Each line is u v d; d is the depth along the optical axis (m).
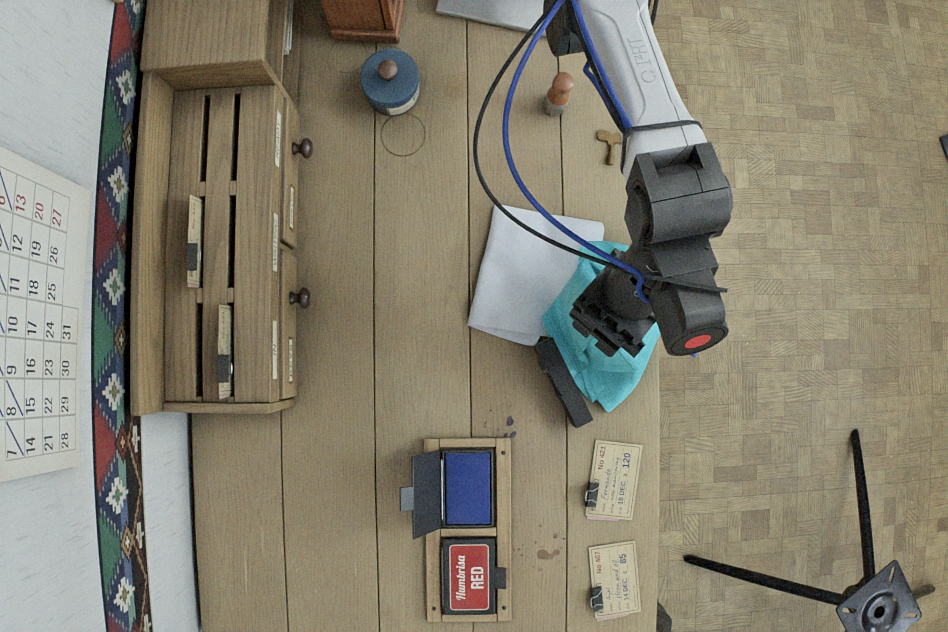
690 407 1.735
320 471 0.980
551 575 0.974
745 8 1.794
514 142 1.007
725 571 1.642
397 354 0.990
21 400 0.560
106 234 0.745
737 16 1.792
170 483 0.914
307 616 0.969
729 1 1.794
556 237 0.993
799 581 1.712
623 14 0.618
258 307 0.861
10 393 0.544
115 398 0.764
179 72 0.818
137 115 0.816
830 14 1.796
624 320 0.706
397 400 0.986
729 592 1.710
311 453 0.981
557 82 0.911
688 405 1.735
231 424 0.983
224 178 0.869
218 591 0.969
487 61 1.013
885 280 1.756
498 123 1.008
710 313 0.580
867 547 1.524
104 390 0.737
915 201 1.769
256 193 0.868
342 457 0.981
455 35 1.015
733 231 1.760
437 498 0.957
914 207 1.768
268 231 0.866
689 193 0.561
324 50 1.013
